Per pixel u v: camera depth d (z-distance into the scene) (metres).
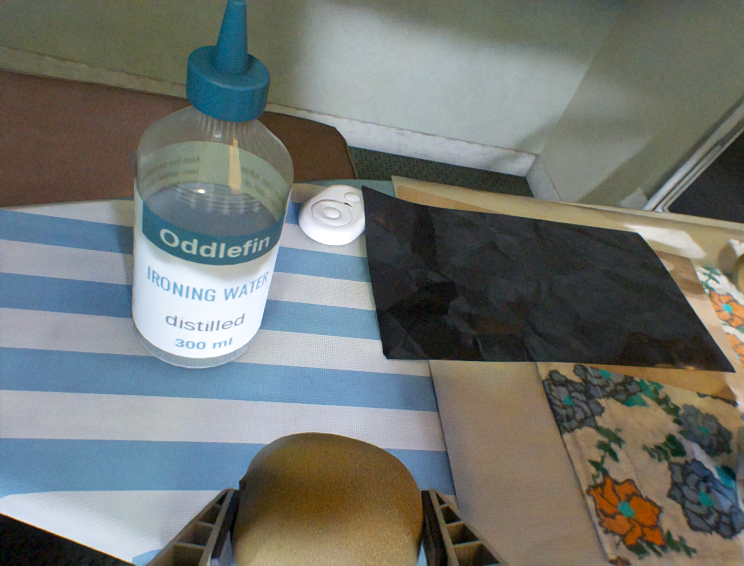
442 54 1.864
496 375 0.362
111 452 0.271
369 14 1.756
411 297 0.384
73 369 0.293
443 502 0.173
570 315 0.411
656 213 0.547
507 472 0.318
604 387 0.377
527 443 0.334
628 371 0.390
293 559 0.146
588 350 0.391
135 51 1.764
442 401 0.337
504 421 0.340
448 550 0.148
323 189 0.423
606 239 0.488
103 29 1.715
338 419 0.313
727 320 0.459
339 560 0.147
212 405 0.299
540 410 0.353
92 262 0.338
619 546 0.306
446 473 0.310
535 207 0.499
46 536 1.022
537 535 0.299
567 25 1.848
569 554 0.298
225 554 0.152
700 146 1.386
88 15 1.686
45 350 0.296
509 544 0.292
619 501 0.324
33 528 1.025
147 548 0.253
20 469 0.258
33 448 0.264
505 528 0.297
